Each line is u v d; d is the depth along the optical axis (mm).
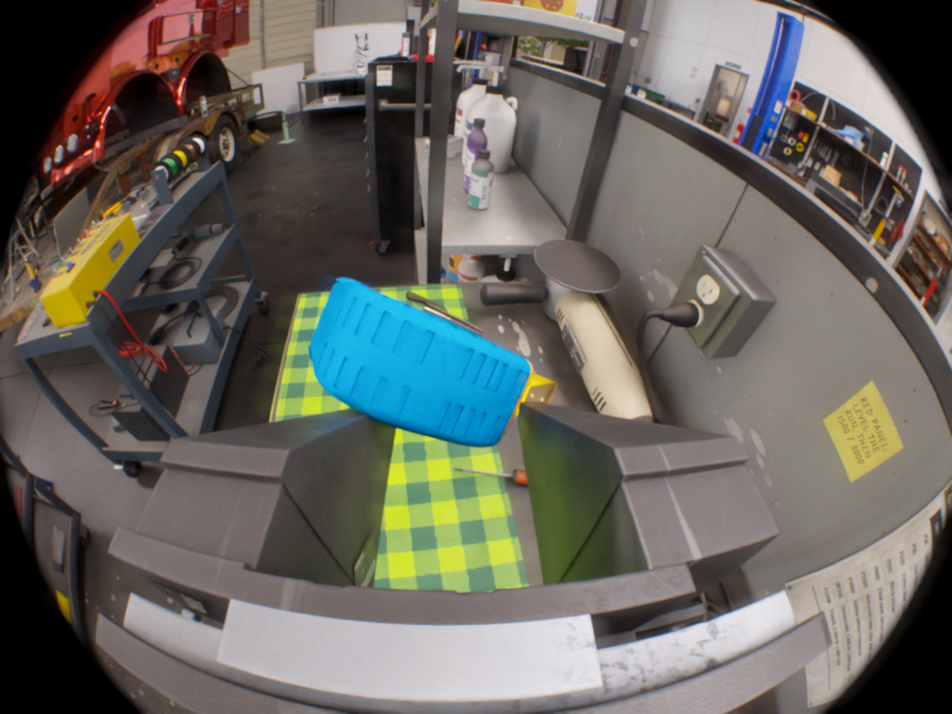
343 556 68
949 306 1434
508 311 632
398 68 1337
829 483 258
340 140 3963
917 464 148
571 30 423
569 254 576
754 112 2610
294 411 453
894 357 185
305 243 2258
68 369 1300
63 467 942
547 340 595
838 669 148
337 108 5528
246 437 55
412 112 1527
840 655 159
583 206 697
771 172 298
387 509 386
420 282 1332
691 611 51
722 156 365
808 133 3052
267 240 2263
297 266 2078
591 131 676
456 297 642
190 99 2622
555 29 463
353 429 83
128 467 1003
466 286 667
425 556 356
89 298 527
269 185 2930
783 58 1876
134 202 930
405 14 4904
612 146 613
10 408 917
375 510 99
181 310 1409
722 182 379
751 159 321
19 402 998
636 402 430
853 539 211
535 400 204
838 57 1798
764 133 2556
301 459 53
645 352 605
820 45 1994
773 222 315
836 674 145
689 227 459
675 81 5391
